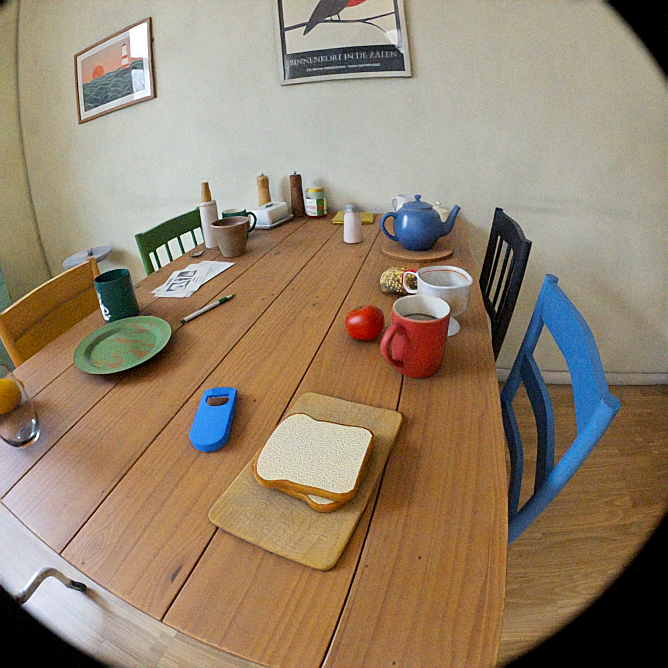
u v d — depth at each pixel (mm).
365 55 1151
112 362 584
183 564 271
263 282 872
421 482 348
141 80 1446
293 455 365
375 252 1000
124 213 1824
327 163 1396
